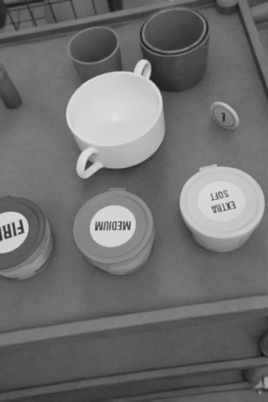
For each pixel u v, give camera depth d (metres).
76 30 0.621
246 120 0.501
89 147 0.439
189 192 0.408
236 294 0.403
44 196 0.489
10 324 0.420
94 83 0.481
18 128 0.546
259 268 0.412
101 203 0.416
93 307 0.416
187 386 1.015
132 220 0.402
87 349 0.751
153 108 0.493
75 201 0.479
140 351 0.736
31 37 0.624
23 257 0.398
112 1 1.016
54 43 0.617
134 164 0.462
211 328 0.738
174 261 0.427
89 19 0.613
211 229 0.386
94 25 0.617
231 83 0.532
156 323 0.392
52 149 0.522
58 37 0.622
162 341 0.739
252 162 0.471
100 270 0.434
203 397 1.139
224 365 0.696
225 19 0.590
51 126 0.540
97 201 0.418
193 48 0.488
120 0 1.423
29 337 0.399
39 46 0.618
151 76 0.534
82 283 0.430
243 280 0.408
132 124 0.512
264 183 0.456
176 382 1.023
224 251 0.421
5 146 0.534
